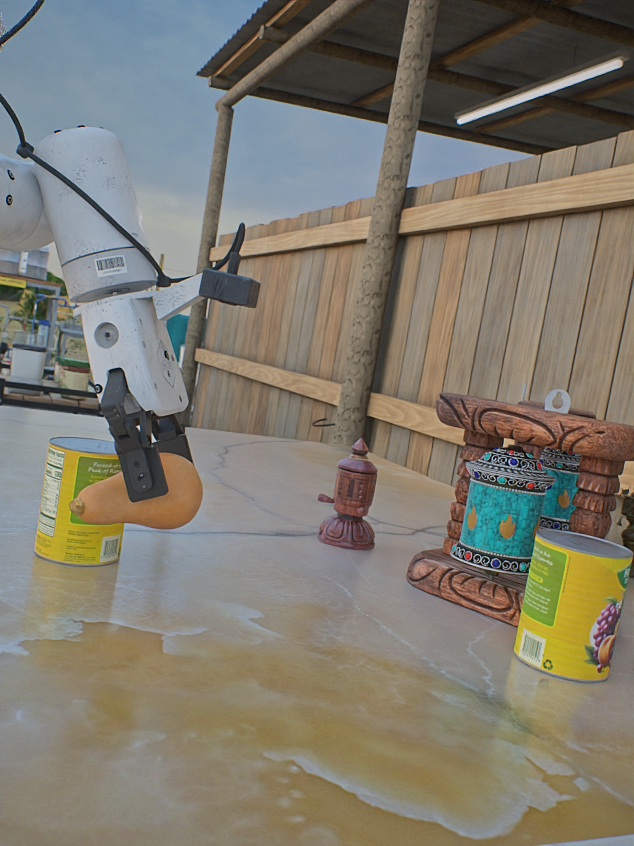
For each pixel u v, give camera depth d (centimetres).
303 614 66.8
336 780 41.8
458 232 223.0
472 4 329.4
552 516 100.6
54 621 56.5
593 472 74.6
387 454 245.6
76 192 63.0
